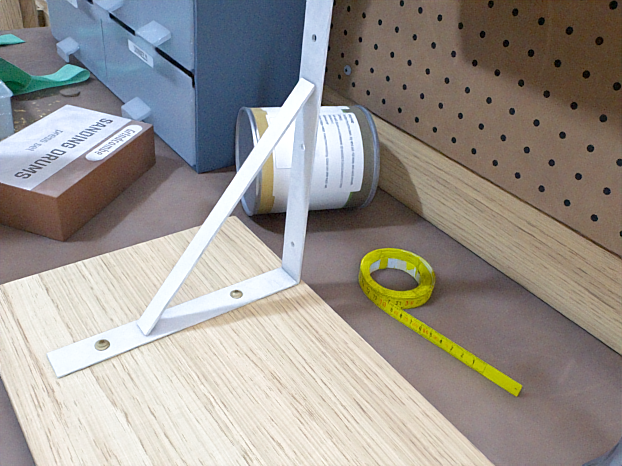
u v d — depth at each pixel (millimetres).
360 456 366
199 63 590
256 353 427
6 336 416
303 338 444
